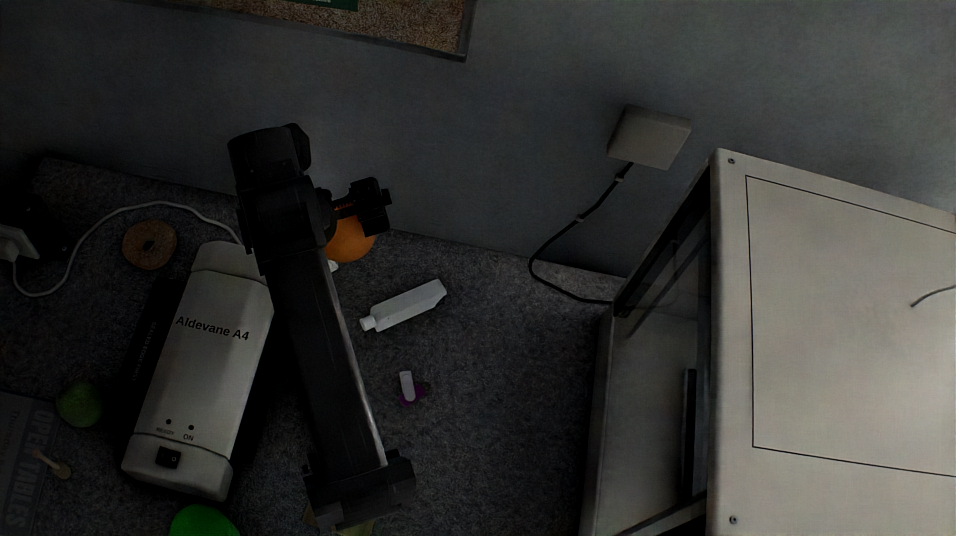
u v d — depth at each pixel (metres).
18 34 0.925
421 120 0.981
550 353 1.136
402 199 1.150
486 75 0.890
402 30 0.830
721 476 0.595
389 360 1.091
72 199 1.140
